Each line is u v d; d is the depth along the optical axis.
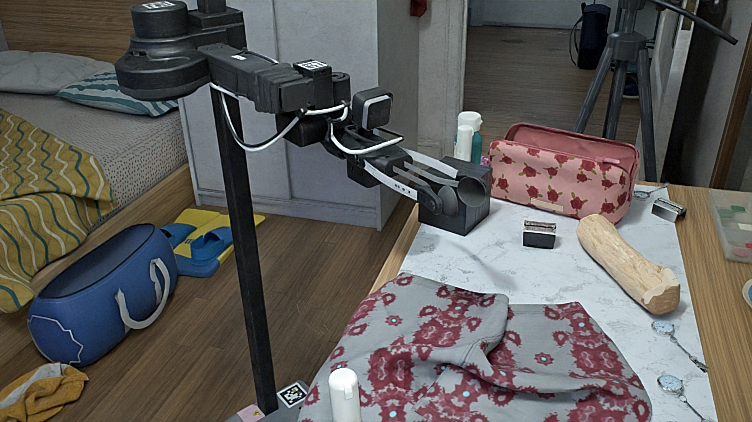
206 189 2.635
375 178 0.884
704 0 1.672
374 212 2.444
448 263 0.929
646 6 4.334
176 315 2.030
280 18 2.219
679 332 0.785
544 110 3.641
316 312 2.032
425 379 0.718
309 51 2.246
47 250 1.966
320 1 2.148
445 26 2.646
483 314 0.808
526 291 0.865
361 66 2.215
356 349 0.764
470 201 0.784
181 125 2.627
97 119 2.605
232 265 2.280
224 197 2.647
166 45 0.948
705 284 0.874
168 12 0.938
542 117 3.543
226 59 0.921
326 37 2.202
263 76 0.838
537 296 0.855
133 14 0.945
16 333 1.870
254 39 2.257
